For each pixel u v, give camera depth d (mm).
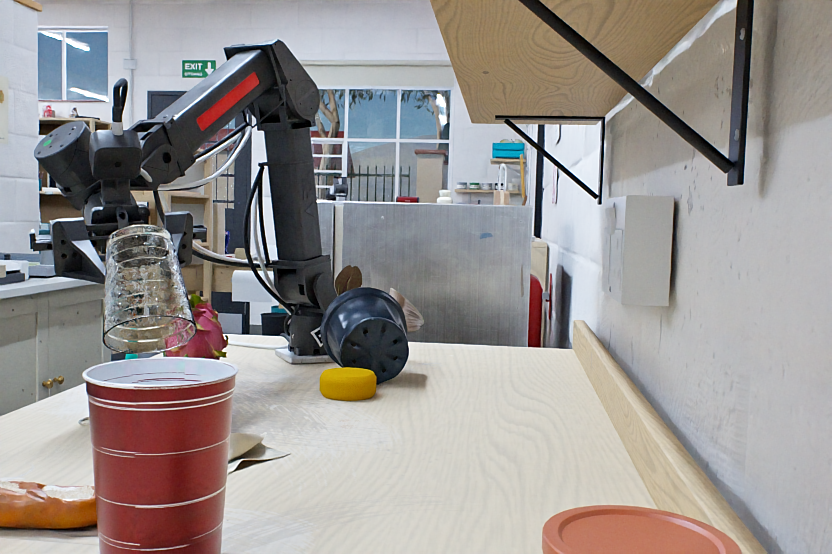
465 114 6651
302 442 773
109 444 457
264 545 532
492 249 1797
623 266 745
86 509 543
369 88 6685
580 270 1639
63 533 543
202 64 6872
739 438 528
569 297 1875
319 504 609
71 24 6993
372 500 621
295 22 6760
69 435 776
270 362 1180
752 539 433
